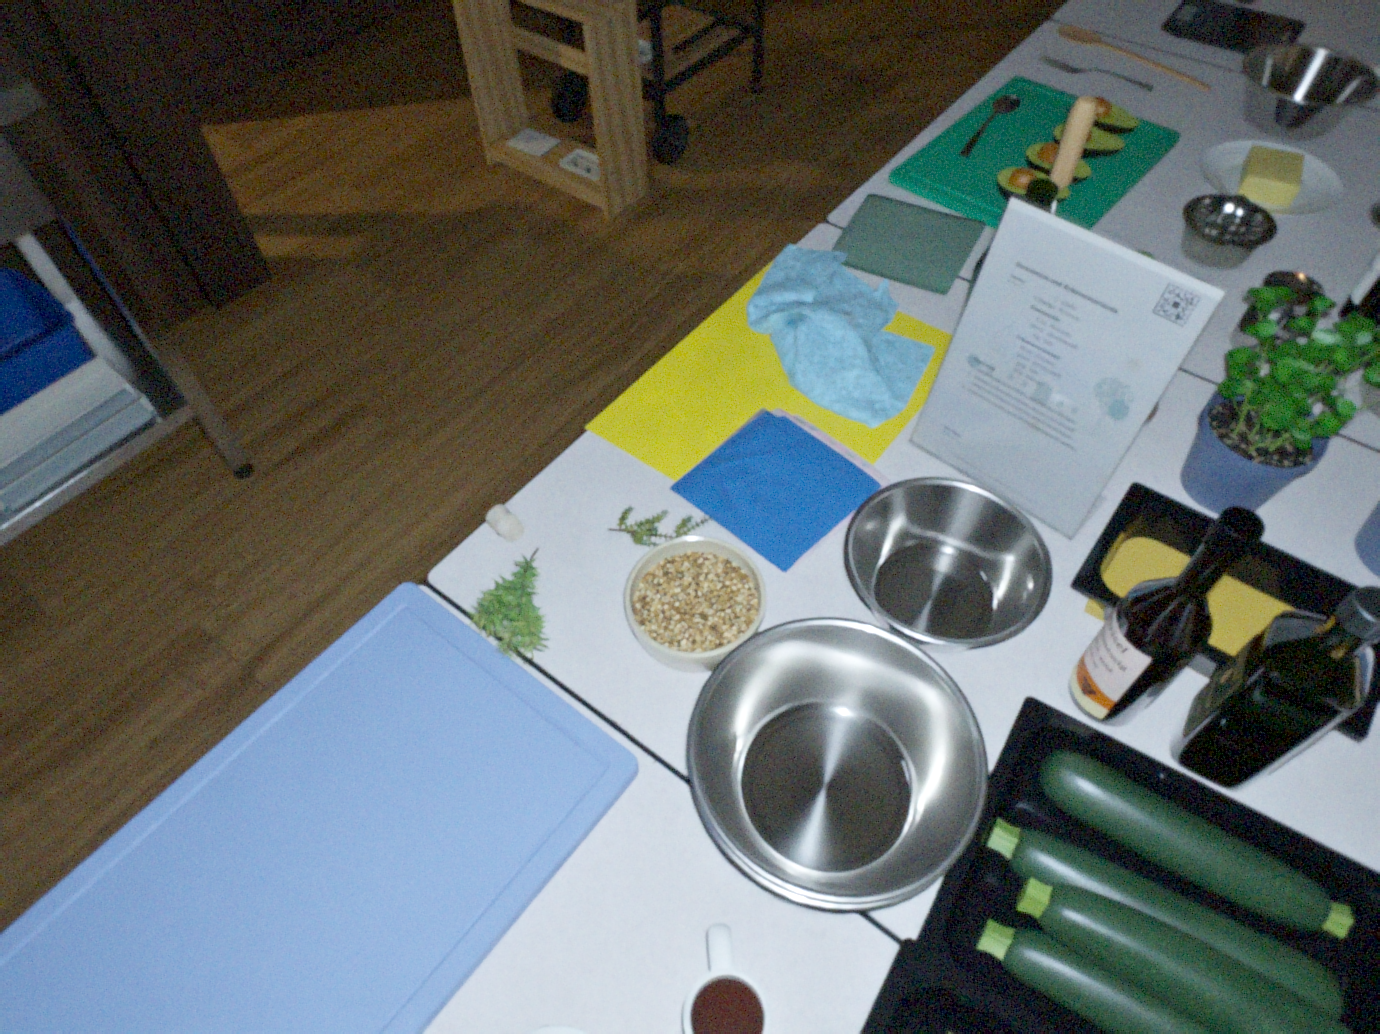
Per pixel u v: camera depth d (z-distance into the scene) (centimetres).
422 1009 68.7
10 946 72.1
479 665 86.8
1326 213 130.6
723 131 285.4
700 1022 63.2
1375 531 91.0
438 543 189.0
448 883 74.3
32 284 179.4
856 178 267.7
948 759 74.2
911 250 126.1
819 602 92.3
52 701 168.7
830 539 97.1
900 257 125.2
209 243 225.5
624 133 244.2
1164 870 75.2
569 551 97.0
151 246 218.4
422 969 70.4
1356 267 123.0
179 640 176.1
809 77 305.1
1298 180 128.7
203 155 213.7
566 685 87.3
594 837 78.3
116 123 195.3
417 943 71.5
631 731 84.2
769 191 264.7
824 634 78.7
